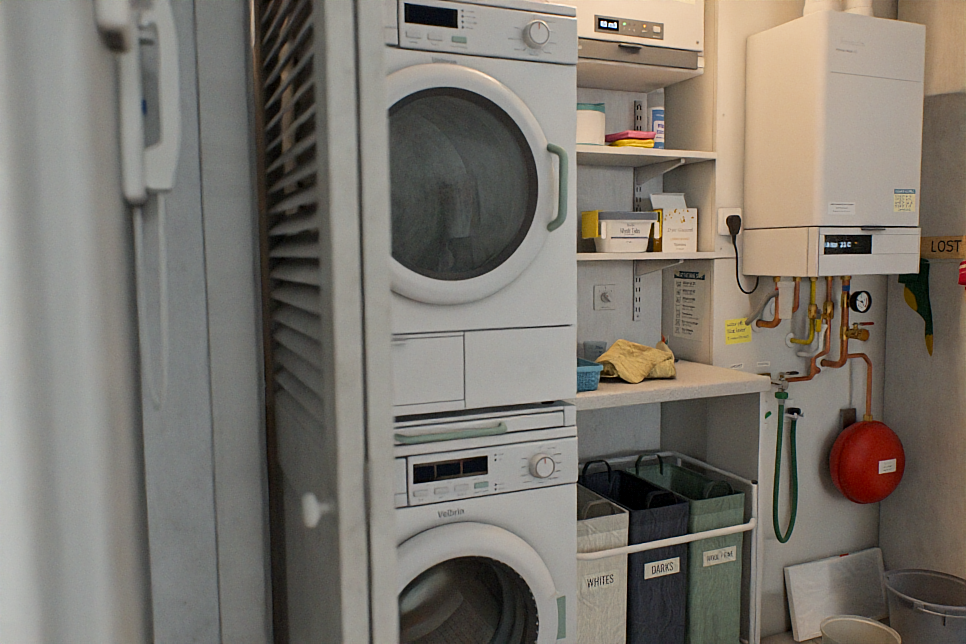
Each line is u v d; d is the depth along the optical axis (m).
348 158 0.741
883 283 2.534
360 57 0.739
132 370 0.823
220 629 1.129
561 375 1.647
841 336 2.359
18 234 0.201
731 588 2.104
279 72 1.057
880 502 2.609
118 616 0.267
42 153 0.221
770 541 2.422
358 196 0.765
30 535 0.198
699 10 2.120
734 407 2.170
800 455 2.445
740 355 2.316
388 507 0.785
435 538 1.510
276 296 1.092
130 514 0.662
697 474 2.281
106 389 0.262
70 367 0.228
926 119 2.392
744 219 2.275
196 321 1.096
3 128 0.188
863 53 2.040
